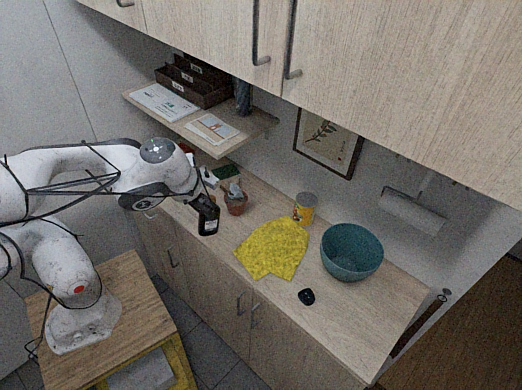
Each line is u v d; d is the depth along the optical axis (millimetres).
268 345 1197
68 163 681
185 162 718
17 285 1349
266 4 475
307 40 460
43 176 595
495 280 2085
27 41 946
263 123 1062
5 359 1509
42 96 1050
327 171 1062
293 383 1229
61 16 975
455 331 1849
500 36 316
